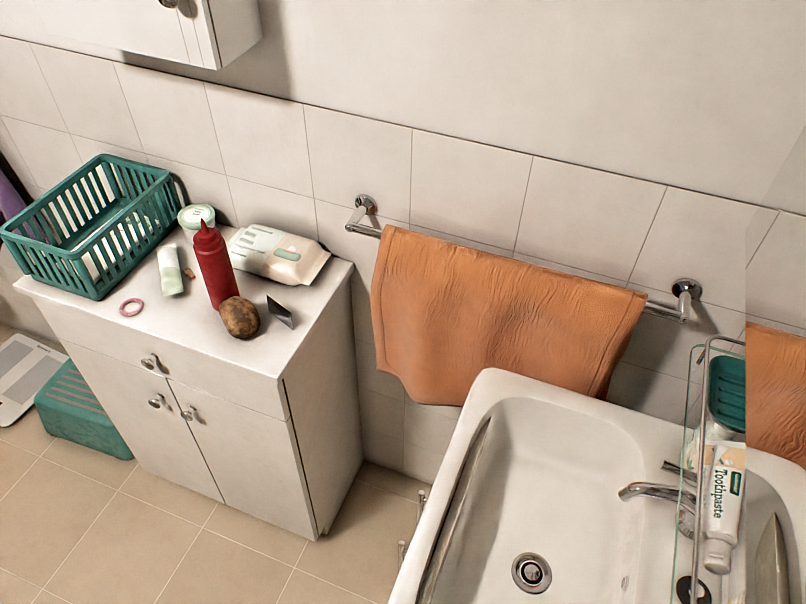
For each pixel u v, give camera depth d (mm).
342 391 1455
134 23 865
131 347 1197
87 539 1685
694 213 880
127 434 1585
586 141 870
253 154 1135
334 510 1707
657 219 910
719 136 795
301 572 1634
